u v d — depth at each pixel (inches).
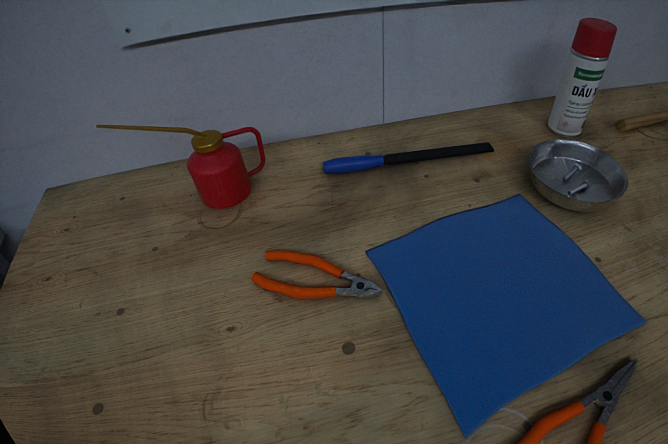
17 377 14.26
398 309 16.99
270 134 26.59
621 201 21.68
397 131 27.55
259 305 17.29
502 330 15.94
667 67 32.51
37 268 18.89
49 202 22.89
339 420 13.63
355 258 19.15
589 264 18.21
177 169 24.94
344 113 27.07
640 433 12.60
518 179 23.32
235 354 15.57
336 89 25.63
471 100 29.34
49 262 19.21
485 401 13.79
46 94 20.13
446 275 18.09
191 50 21.27
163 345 15.83
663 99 30.88
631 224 20.31
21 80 19.04
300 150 26.11
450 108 29.32
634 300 16.81
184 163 25.40
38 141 21.81
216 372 14.99
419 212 21.43
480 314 16.54
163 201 22.65
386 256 18.93
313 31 22.57
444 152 24.93
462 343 15.58
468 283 17.73
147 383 14.57
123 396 14.12
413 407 13.92
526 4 24.91
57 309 17.03
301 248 19.72
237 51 22.11
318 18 22.12
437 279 17.94
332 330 16.32
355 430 13.37
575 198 19.59
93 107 21.64
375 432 13.30
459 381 14.39
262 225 20.99
